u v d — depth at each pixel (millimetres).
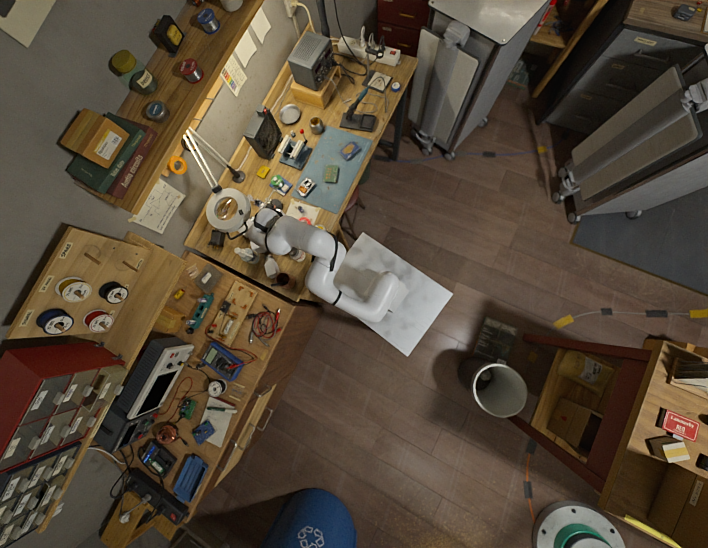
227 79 1009
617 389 937
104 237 718
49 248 725
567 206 1747
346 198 1131
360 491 1636
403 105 1437
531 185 1806
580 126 1750
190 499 995
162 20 689
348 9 1533
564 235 1719
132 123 679
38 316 649
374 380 1738
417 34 1838
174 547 1550
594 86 1498
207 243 1193
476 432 1599
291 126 1236
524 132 1878
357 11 1628
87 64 636
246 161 1239
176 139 691
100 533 1444
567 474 1493
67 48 594
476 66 1133
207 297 1112
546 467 1514
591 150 1396
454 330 1718
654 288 1589
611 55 1333
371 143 1156
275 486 1713
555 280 1680
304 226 685
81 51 617
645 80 1361
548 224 1745
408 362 1726
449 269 1790
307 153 1181
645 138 1106
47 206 683
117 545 1368
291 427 1763
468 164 1898
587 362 1303
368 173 1908
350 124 1178
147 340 1154
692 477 704
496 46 1097
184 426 1063
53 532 1162
